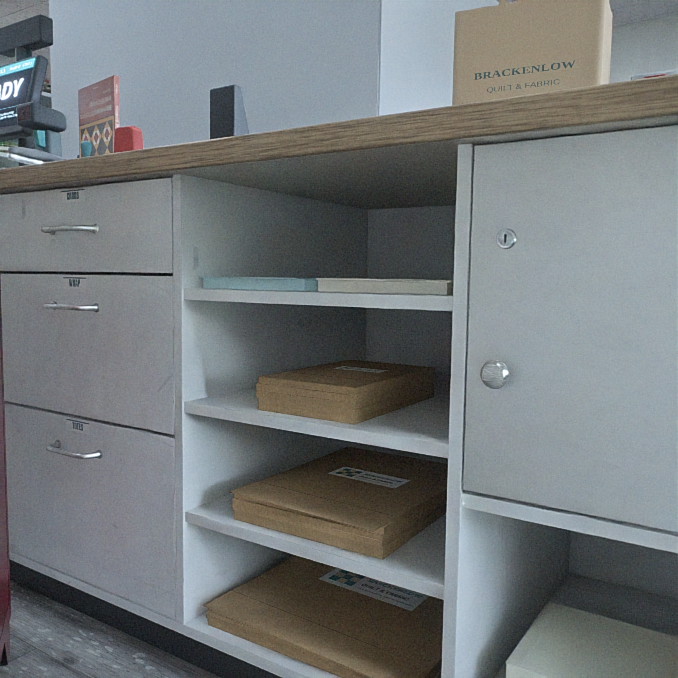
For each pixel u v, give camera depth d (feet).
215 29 7.343
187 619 3.746
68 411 4.180
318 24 6.612
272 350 4.242
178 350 3.595
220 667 3.818
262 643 3.512
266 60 6.992
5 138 5.536
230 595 3.825
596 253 2.377
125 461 3.906
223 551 3.967
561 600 4.075
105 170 3.640
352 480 3.754
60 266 4.123
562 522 2.524
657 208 2.259
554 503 2.523
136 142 4.132
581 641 3.062
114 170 3.599
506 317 2.576
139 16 7.976
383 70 6.345
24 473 4.503
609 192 2.340
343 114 6.528
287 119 6.898
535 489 2.560
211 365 3.780
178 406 3.625
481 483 2.681
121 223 3.780
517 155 2.509
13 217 4.366
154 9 7.832
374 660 3.195
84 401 4.083
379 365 3.903
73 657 4.003
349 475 3.844
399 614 3.638
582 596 4.131
